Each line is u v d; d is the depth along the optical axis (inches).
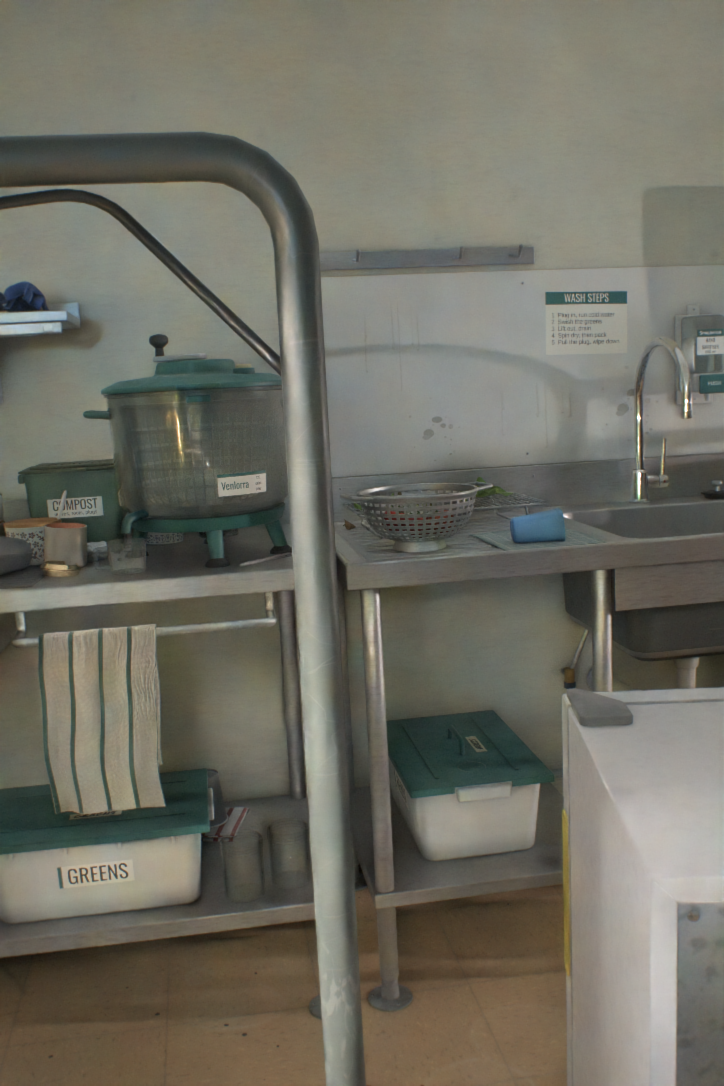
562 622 102.09
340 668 14.60
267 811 94.34
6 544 73.23
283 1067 72.46
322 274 93.43
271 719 98.66
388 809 77.33
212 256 91.63
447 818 81.84
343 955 15.08
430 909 93.61
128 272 90.66
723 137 97.68
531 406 98.23
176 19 88.24
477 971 83.26
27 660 94.08
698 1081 30.01
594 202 96.55
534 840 84.56
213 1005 80.37
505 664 101.74
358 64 91.27
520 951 85.85
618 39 94.70
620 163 96.41
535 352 97.54
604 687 78.60
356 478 96.09
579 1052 44.95
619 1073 35.08
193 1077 71.79
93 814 78.53
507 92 93.76
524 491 98.92
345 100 91.54
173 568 74.65
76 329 90.63
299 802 96.04
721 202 98.57
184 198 90.52
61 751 69.52
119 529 83.56
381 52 91.44
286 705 95.55
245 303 92.69
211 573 71.81
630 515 96.15
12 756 95.12
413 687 100.52
